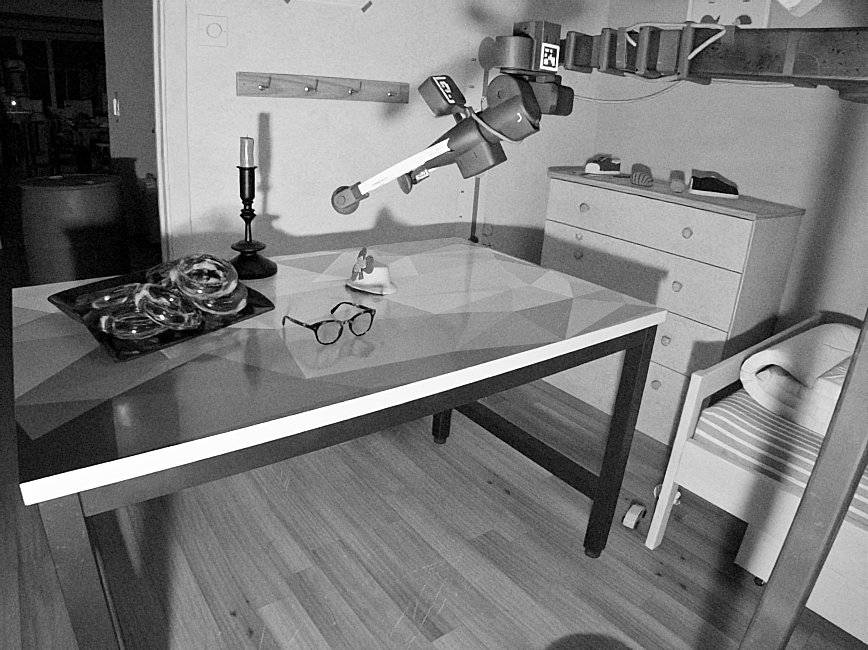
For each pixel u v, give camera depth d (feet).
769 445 4.082
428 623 4.105
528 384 8.124
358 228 6.528
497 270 4.840
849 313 6.033
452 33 6.473
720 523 5.351
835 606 3.892
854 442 1.473
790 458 3.948
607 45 2.048
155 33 4.732
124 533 4.658
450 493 5.673
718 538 5.137
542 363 3.436
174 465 2.135
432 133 6.744
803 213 6.231
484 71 6.916
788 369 4.384
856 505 3.583
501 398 7.677
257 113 5.414
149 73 13.574
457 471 6.041
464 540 5.026
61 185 7.652
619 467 4.535
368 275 4.044
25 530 4.518
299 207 6.003
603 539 4.815
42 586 3.994
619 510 5.528
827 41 1.466
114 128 13.474
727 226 5.667
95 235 7.987
